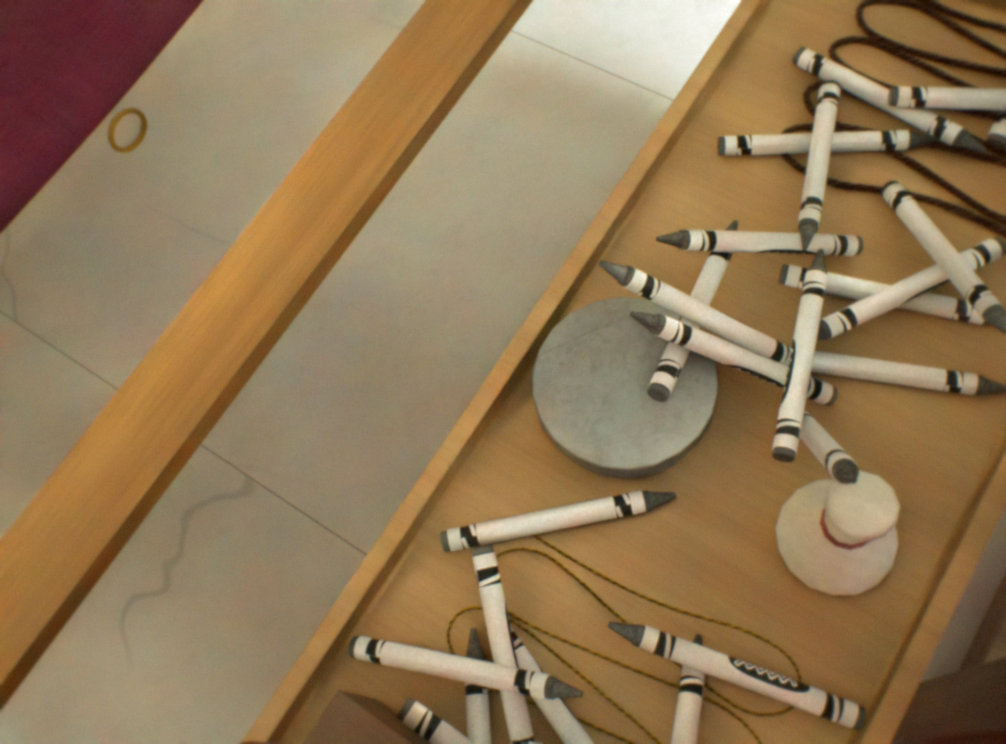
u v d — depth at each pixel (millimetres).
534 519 381
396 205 1126
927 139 423
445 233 1104
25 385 1102
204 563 995
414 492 386
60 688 967
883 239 415
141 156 1203
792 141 429
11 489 1055
